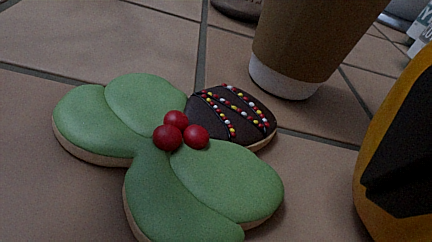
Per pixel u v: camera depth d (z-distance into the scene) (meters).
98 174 0.104
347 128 0.177
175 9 0.243
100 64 0.155
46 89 0.129
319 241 0.109
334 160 0.149
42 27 0.166
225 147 0.119
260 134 0.134
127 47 0.176
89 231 0.088
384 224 0.097
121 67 0.158
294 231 0.109
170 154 0.109
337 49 0.155
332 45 0.152
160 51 0.183
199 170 0.105
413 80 0.089
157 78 0.143
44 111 0.119
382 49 0.327
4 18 0.162
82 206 0.094
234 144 0.123
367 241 0.116
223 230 0.090
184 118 0.117
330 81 0.222
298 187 0.127
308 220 0.115
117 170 0.107
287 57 0.160
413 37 0.352
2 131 0.106
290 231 0.109
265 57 0.169
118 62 0.161
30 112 0.117
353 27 0.147
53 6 0.188
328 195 0.129
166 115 0.117
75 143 0.102
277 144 0.146
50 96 0.127
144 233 0.085
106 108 0.117
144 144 0.108
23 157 0.101
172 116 0.116
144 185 0.094
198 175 0.103
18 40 0.150
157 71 0.165
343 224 0.119
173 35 0.206
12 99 0.119
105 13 0.202
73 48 0.159
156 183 0.096
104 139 0.104
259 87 0.185
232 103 0.144
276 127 0.146
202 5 0.271
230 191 0.102
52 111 0.120
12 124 0.110
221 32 0.235
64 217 0.089
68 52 0.155
